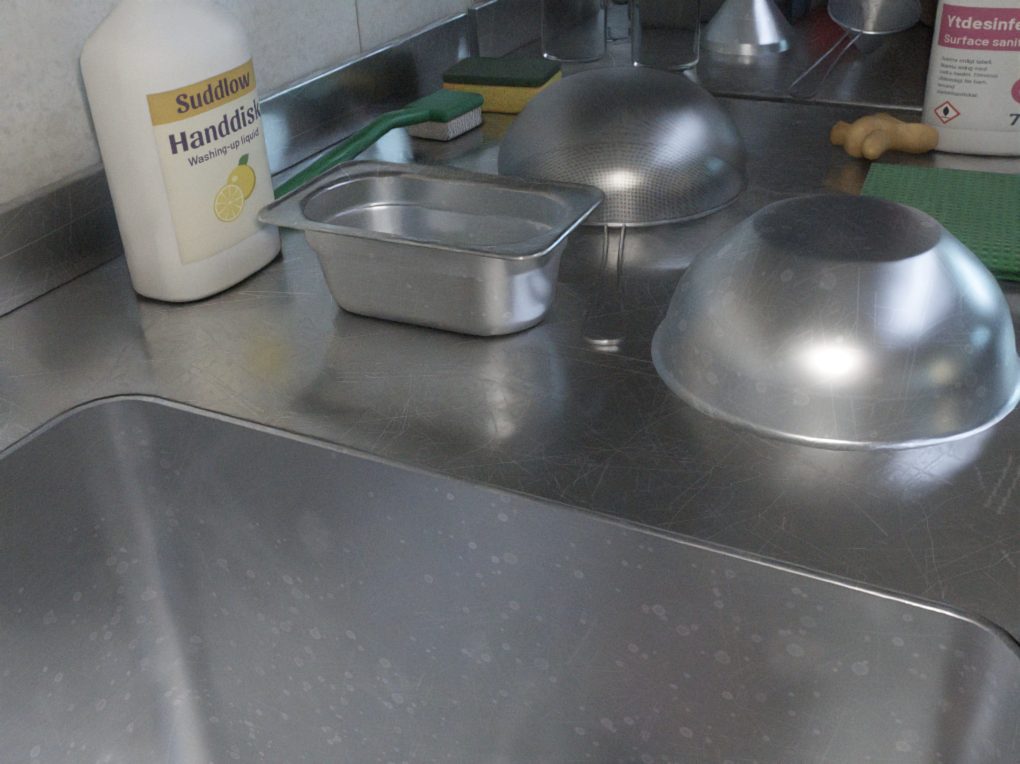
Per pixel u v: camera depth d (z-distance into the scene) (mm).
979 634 401
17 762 567
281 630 604
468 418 535
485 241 655
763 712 470
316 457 527
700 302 540
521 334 609
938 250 516
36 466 544
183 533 605
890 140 823
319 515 546
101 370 594
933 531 445
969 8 782
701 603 458
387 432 528
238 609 614
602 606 485
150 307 660
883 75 1032
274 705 641
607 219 731
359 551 544
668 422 525
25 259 663
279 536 568
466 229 657
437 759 592
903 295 498
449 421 534
